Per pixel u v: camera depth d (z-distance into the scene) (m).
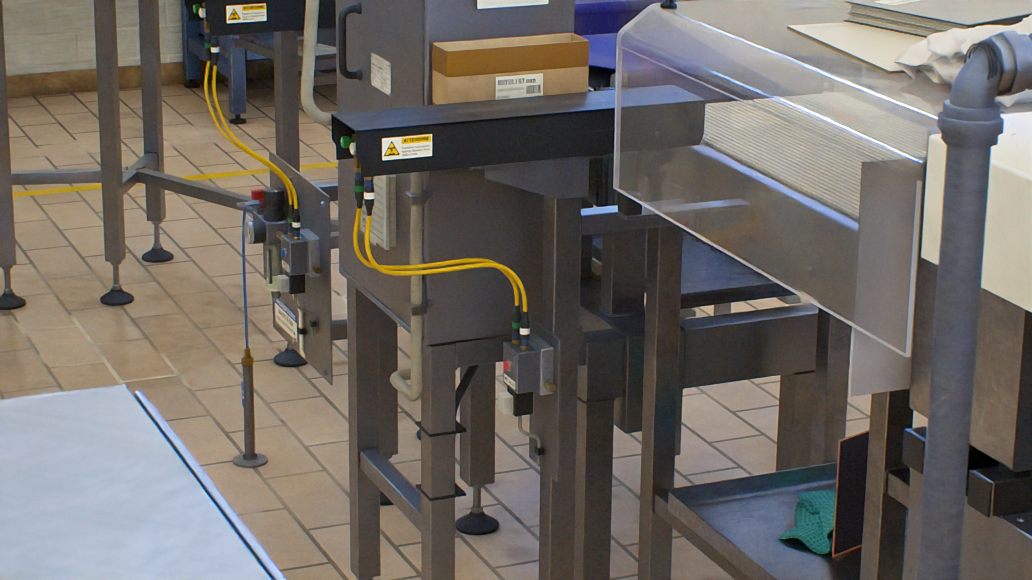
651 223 3.216
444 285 3.269
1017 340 2.361
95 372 4.936
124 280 5.560
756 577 3.202
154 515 0.626
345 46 3.398
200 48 7.367
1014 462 2.394
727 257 3.953
